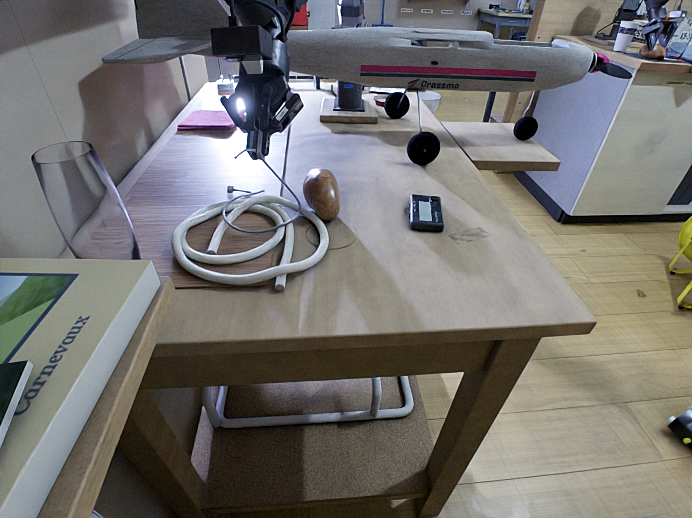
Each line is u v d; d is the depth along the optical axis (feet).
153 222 1.776
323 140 2.672
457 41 2.261
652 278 5.605
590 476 3.345
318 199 1.770
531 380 4.148
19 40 1.402
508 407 3.884
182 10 2.125
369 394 3.296
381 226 1.822
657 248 6.236
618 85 5.231
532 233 6.473
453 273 1.560
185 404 3.105
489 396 1.841
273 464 2.805
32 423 0.538
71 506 0.522
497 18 13.681
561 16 6.369
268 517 3.041
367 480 2.736
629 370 4.274
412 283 1.505
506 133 2.936
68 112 1.706
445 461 2.337
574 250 6.117
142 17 2.127
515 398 3.968
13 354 0.632
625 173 5.944
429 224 1.774
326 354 1.570
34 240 1.479
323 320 1.337
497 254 1.672
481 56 2.310
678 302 5.034
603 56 2.454
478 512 3.108
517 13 13.614
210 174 2.185
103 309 0.722
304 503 2.645
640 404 3.932
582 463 3.438
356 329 1.308
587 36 6.182
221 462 2.802
